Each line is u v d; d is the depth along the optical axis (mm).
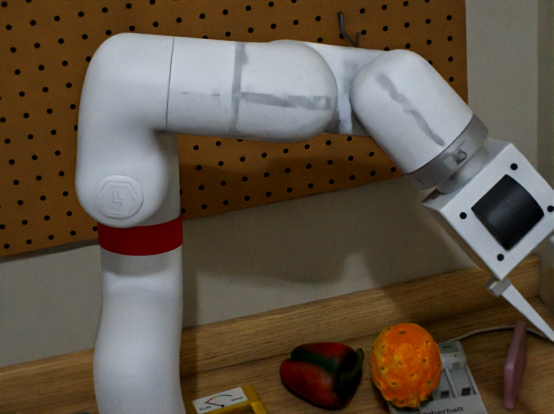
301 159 1437
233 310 1535
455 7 1398
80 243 1442
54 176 1370
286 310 1542
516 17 1449
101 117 987
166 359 1128
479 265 1066
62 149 1358
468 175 1015
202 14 1328
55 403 1513
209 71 978
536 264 1598
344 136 1437
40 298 1461
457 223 1014
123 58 975
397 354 1336
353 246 1536
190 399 1498
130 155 1008
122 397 1112
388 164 1468
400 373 1337
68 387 1506
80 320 1488
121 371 1105
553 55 1433
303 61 988
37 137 1345
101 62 980
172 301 1202
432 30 1404
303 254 1524
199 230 1473
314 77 983
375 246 1544
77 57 1315
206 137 1395
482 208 1004
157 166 1024
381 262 1557
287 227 1501
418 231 1550
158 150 1038
